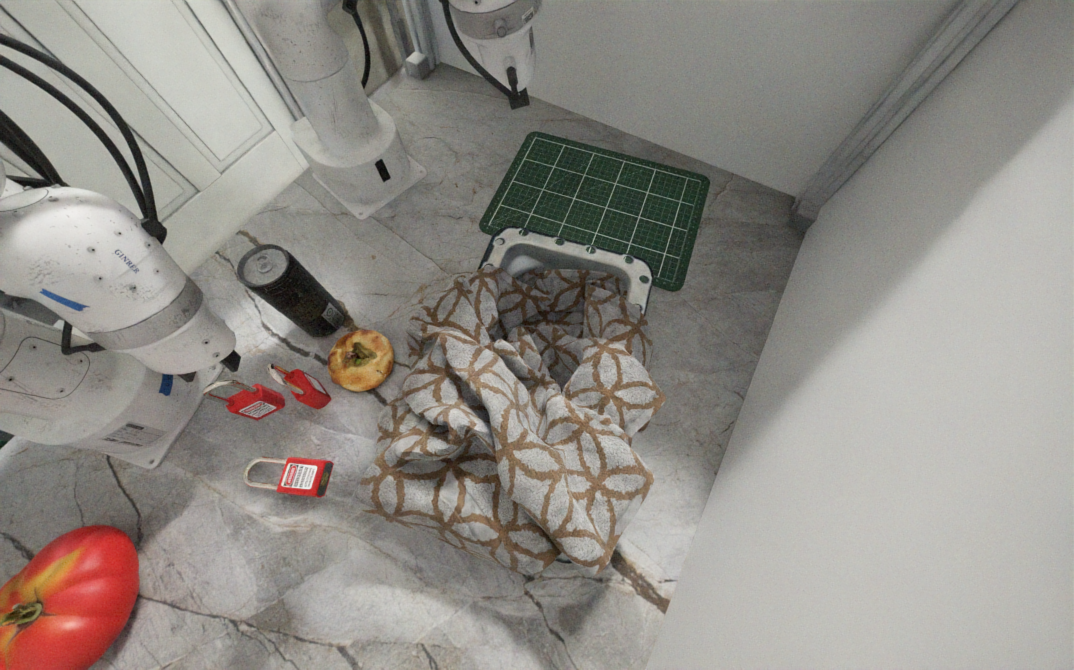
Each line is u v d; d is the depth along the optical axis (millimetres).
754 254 543
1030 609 128
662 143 625
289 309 423
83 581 341
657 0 474
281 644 368
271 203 586
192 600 383
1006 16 330
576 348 420
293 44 396
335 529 407
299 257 546
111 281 268
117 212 269
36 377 331
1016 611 131
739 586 285
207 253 1617
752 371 474
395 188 578
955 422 186
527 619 374
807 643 203
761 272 531
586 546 301
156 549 401
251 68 1446
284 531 407
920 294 256
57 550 348
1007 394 170
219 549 400
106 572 351
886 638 167
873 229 365
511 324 465
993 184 243
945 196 284
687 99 550
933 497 178
